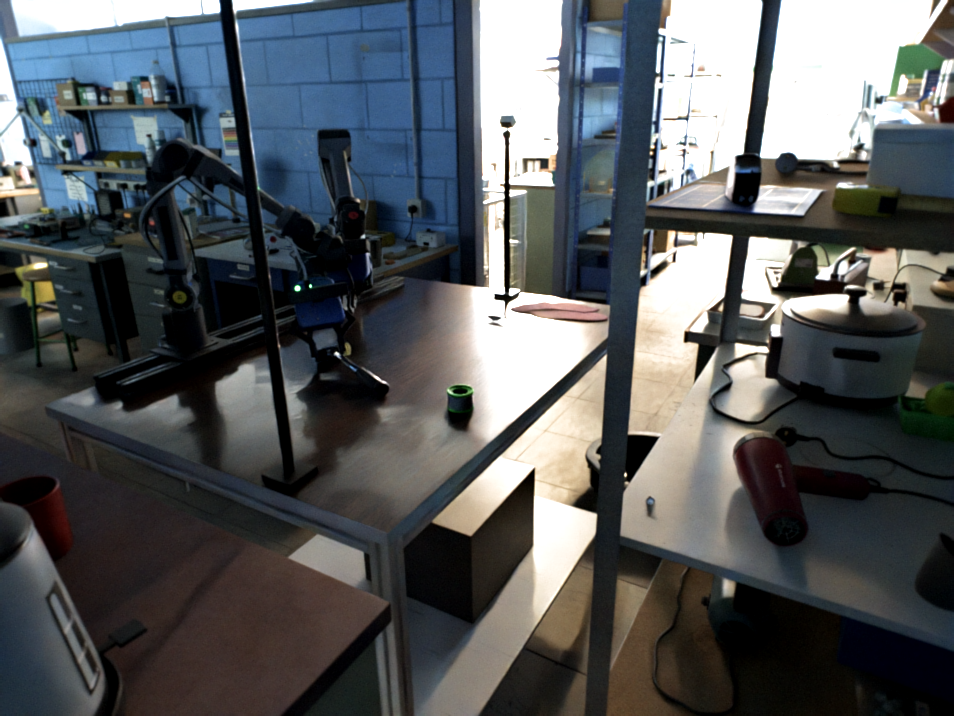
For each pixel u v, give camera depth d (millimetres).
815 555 875
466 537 1521
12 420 3215
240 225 3268
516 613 1640
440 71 2641
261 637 703
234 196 3291
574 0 4012
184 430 1141
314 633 707
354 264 1522
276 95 3114
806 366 1275
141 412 1211
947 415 1133
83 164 3698
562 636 1867
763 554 879
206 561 821
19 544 515
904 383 1245
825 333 1230
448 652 1527
